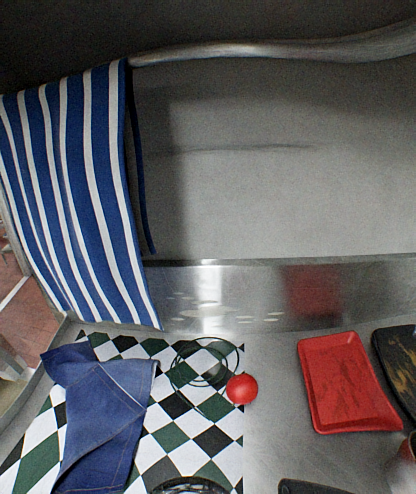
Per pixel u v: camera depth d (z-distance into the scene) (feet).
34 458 1.010
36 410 1.213
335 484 0.856
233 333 1.872
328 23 0.766
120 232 0.915
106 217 0.881
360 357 1.405
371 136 1.111
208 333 1.895
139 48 0.941
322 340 1.621
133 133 0.795
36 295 6.897
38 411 1.208
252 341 1.791
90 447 0.976
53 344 1.710
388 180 1.228
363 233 1.445
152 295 1.740
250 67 1.026
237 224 1.511
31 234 0.975
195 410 1.304
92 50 0.838
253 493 0.848
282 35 0.861
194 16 0.676
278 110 1.142
